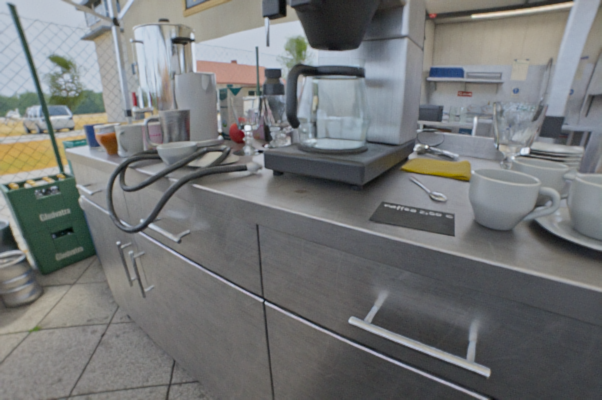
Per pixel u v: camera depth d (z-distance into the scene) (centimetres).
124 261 82.4
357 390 43.6
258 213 41.8
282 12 43.6
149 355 112.3
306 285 42.4
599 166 59.5
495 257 25.6
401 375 37.2
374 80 56.5
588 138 300.0
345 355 42.5
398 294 33.6
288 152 50.3
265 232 44.0
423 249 28.8
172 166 55.4
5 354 107.8
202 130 89.3
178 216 59.0
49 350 110.5
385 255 31.7
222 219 49.6
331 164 45.4
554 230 28.1
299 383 52.9
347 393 45.3
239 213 44.4
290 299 45.7
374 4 42.2
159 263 74.1
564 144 364.9
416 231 31.6
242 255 49.5
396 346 36.1
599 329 21.9
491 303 27.1
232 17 138.9
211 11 147.3
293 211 37.8
